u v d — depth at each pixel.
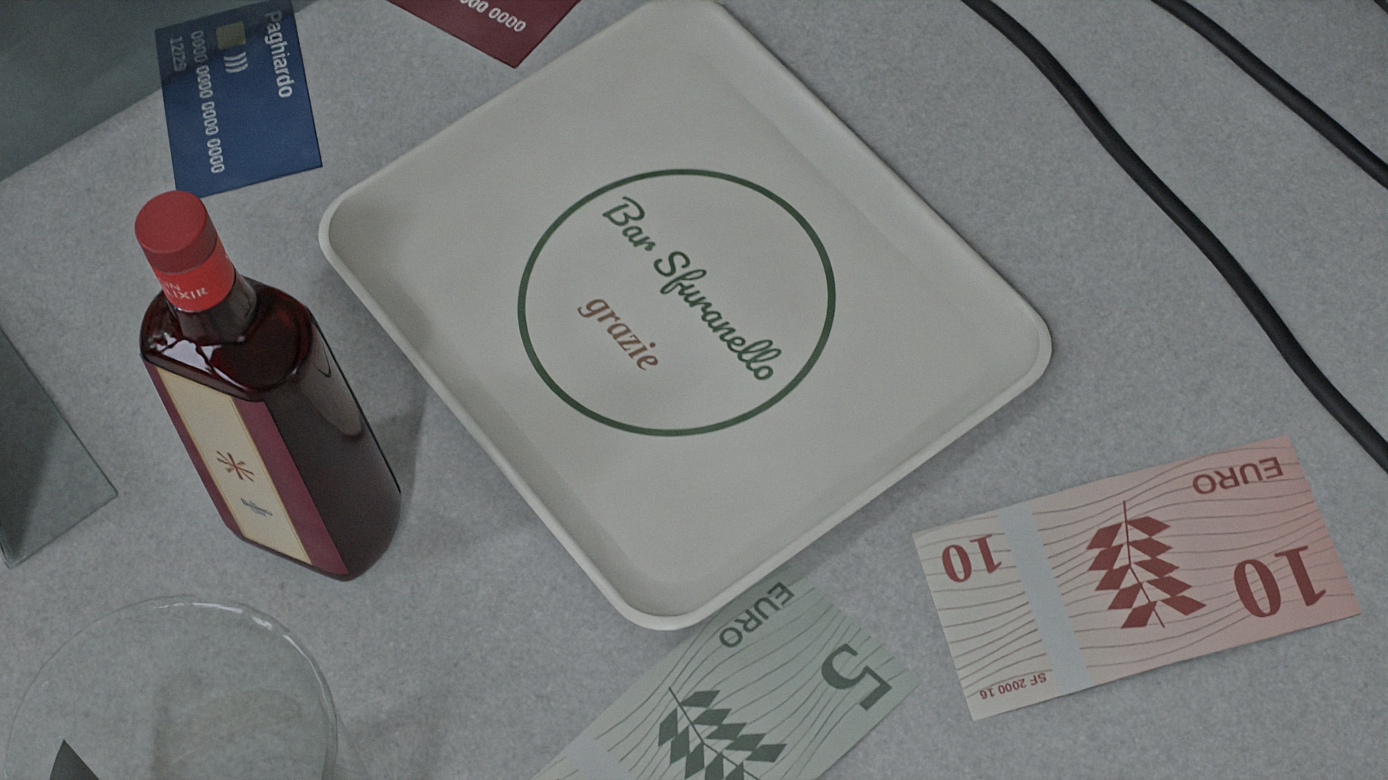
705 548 0.743
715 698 0.718
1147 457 0.751
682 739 0.711
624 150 0.825
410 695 0.729
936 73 0.837
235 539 0.763
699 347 0.781
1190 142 0.813
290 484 0.689
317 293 0.810
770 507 0.748
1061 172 0.811
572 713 0.722
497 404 0.775
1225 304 0.778
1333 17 0.837
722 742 0.709
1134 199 0.802
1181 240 0.792
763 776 0.703
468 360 0.785
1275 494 0.740
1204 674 0.711
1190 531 0.734
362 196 0.815
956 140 0.821
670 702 0.717
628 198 0.814
